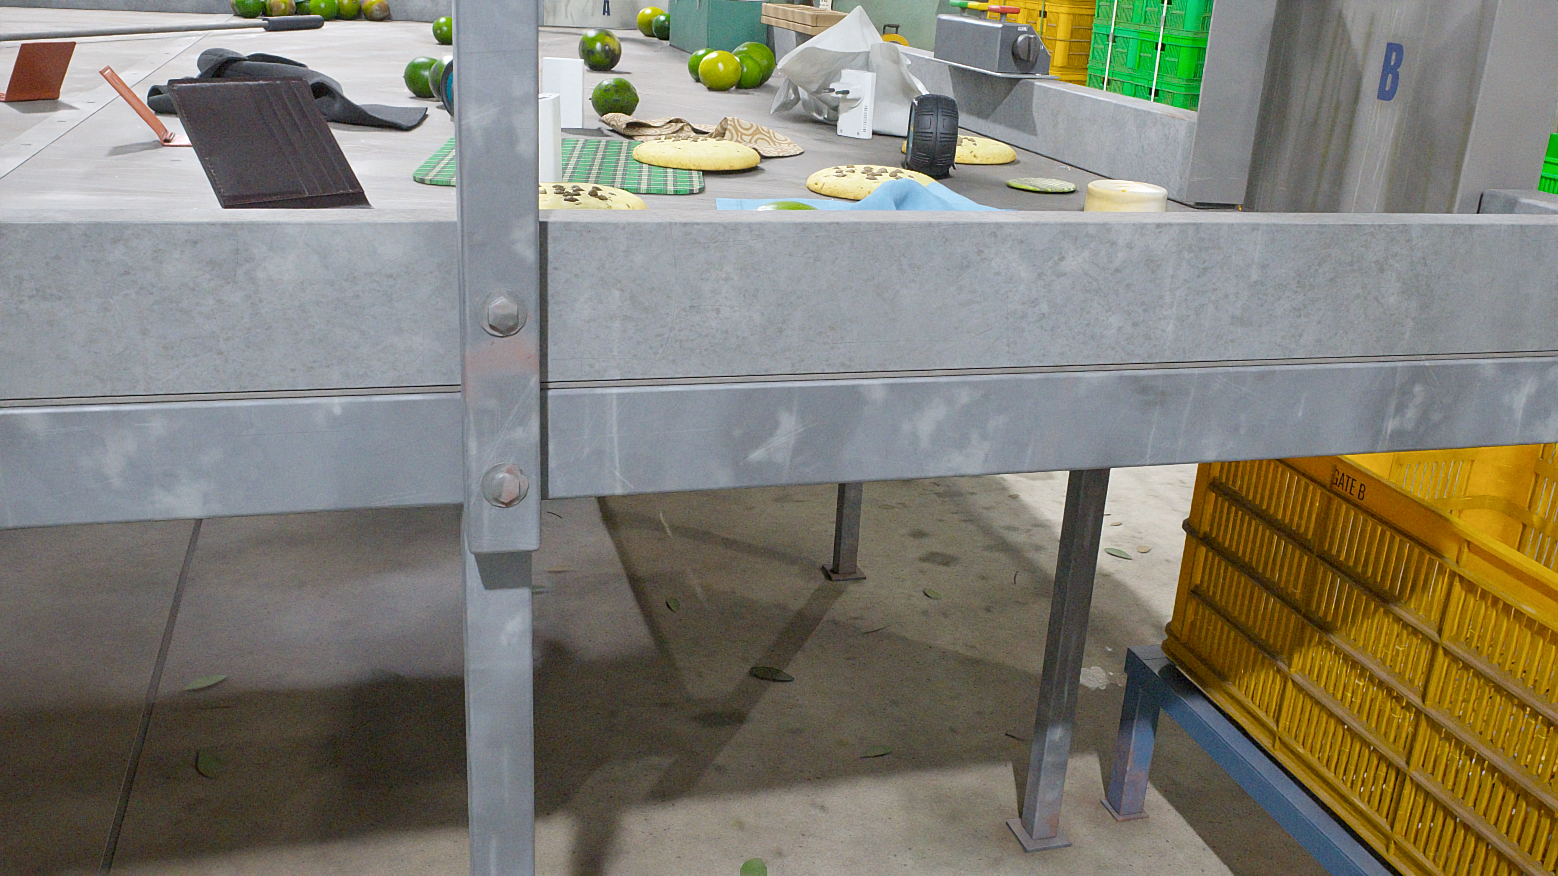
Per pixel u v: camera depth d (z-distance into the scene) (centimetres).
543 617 189.7
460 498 59.2
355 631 182.9
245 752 154.8
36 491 54.1
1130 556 220.5
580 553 210.1
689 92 176.1
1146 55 554.8
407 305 55.8
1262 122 109.2
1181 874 143.5
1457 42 89.1
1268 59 108.1
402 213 55.9
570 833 144.3
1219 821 152.9
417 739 159.4
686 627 189.4
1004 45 139.8
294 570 199.0
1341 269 68.1
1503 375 73.4
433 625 185.7
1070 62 635.8
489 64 50.5
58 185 94.1
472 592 61.4
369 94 154.8
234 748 155.4
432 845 141.0
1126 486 250.7
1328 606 119.4
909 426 64.2
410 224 54.7
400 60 196.4
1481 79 87.3
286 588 193.5
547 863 139.4
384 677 171.8
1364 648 115.0
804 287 60.4
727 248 58.8
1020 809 153.0
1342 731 118.5
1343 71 99.7
